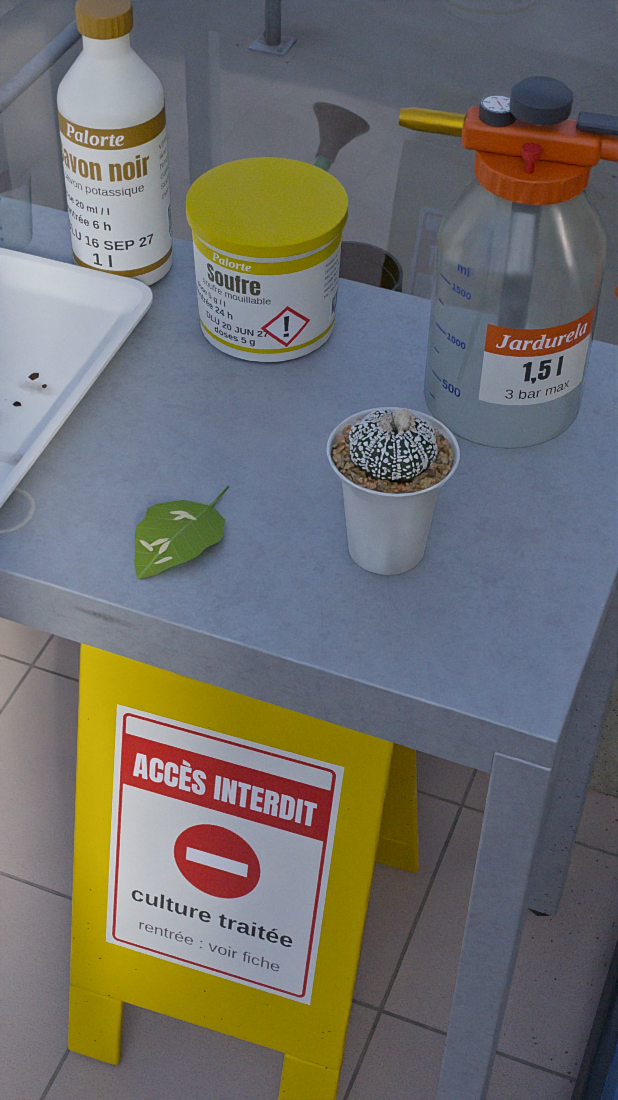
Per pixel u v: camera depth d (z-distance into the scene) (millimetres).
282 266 1191
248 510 1142
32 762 1966
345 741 1381
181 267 1355
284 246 1174
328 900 1474
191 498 1150
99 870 1547
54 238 1383
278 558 1108
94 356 1261
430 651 1049
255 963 1541
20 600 1112
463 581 1095
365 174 2946
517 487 1164
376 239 2794
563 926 1813
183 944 1559
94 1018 1651
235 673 1080
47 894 1831
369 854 1432
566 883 1855
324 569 1101
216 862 1494
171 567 1100
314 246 1186
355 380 1250
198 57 3256
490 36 3344
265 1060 1690
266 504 1147
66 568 1097
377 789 1395
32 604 1110
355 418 1074
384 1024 1722
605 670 1497
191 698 1411
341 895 1466
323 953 1507
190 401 1228
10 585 1104
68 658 2089
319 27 3359
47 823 1902
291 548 1115
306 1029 1562
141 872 1530
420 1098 1662
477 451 1192
